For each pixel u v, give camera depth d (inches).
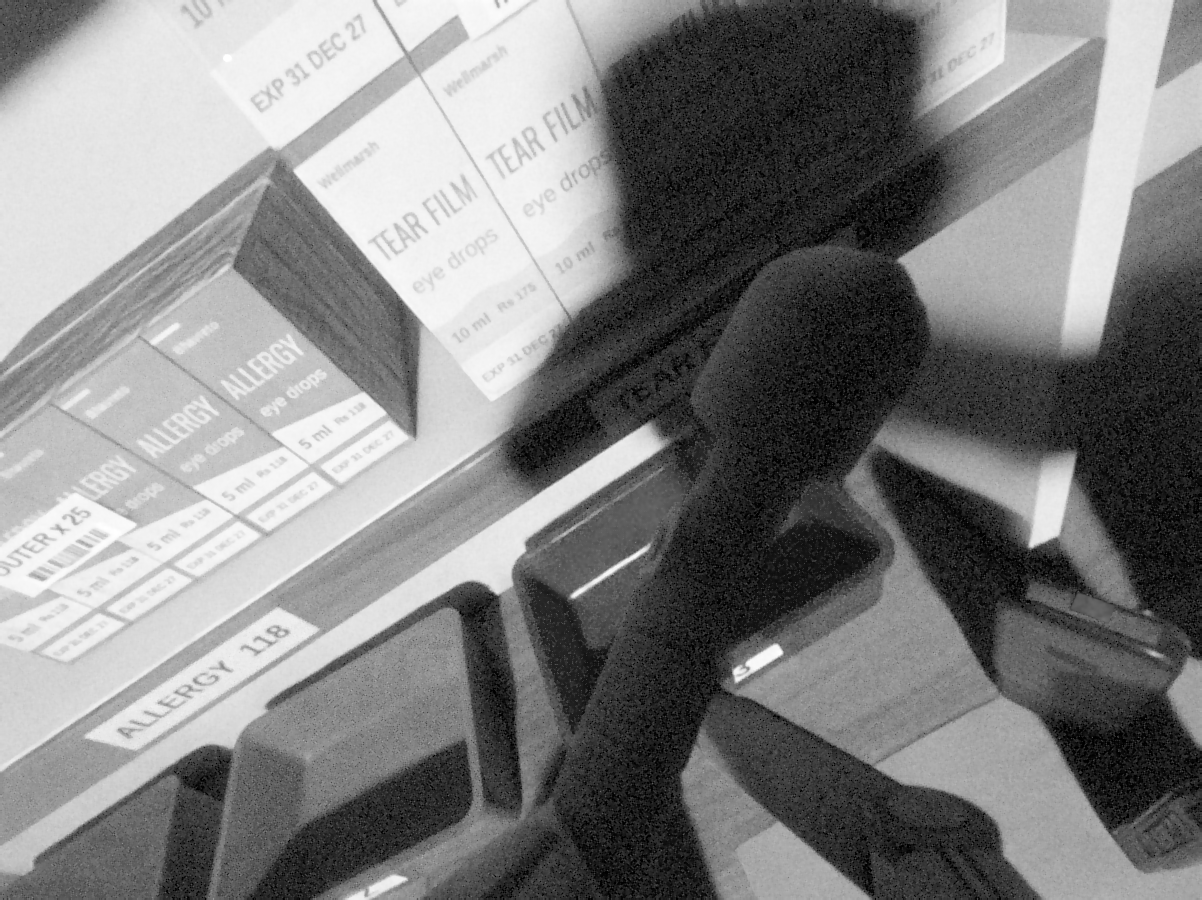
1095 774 10.55
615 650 2.92
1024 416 9.86
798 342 2.56
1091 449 13.86
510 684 17.57
